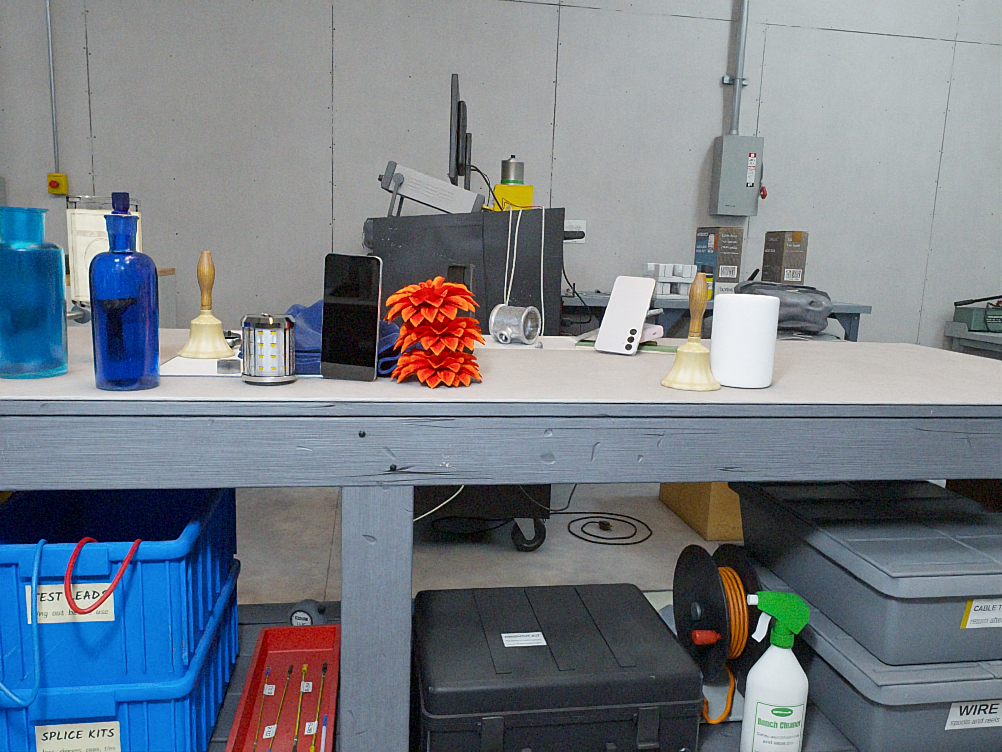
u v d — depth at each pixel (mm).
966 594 1133
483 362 1258
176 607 993
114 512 1342
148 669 998
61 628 971
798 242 4099
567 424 983
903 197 4806
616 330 1431
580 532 2987
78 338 1360
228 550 1328
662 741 1148
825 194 4722
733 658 1378
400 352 1068
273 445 929
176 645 1000
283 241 4272
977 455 1086
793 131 4623
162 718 1014
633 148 4489
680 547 2872
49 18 3883
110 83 4004
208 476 923
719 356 1111
